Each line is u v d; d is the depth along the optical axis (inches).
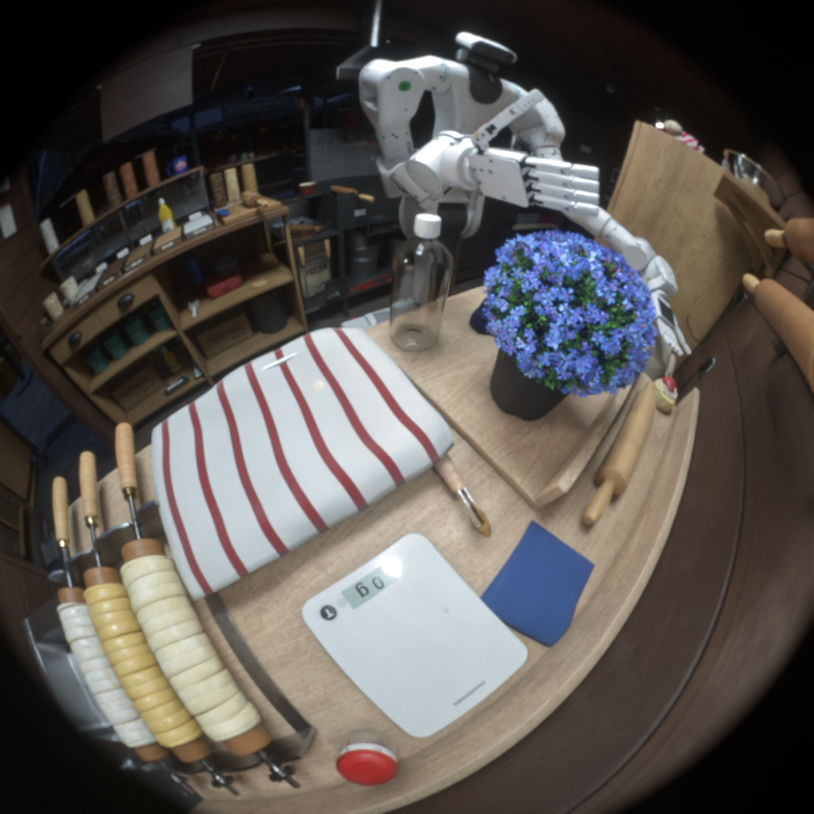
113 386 42.06
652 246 22.54
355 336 15.75
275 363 14.41
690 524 8.03
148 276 30.48
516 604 9.99
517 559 11.51
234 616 9.00
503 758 3.79
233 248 54.35
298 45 20.01
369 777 3.62
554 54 21.35
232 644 8.04
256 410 13.21
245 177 39.01
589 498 13.65
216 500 10.15
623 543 11.95
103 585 5.61
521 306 9.35
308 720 6.42
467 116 15.89
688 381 19.39
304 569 10.90
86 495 8.06
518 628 9.48
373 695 7.27
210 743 3.84
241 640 8.27
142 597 5.80
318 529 10.37
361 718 6.85
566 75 32.42
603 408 15.62
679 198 15.10
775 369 5.46
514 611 9.84
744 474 5.93
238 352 59.88
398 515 12.81
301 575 10.72
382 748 5.09
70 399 27.16
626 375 8.46
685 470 11.39
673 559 7.49
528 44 20.68
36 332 17.06
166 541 10.32
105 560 7.65
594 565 11.23
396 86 11.56
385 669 8.06
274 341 62.50
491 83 12.33
